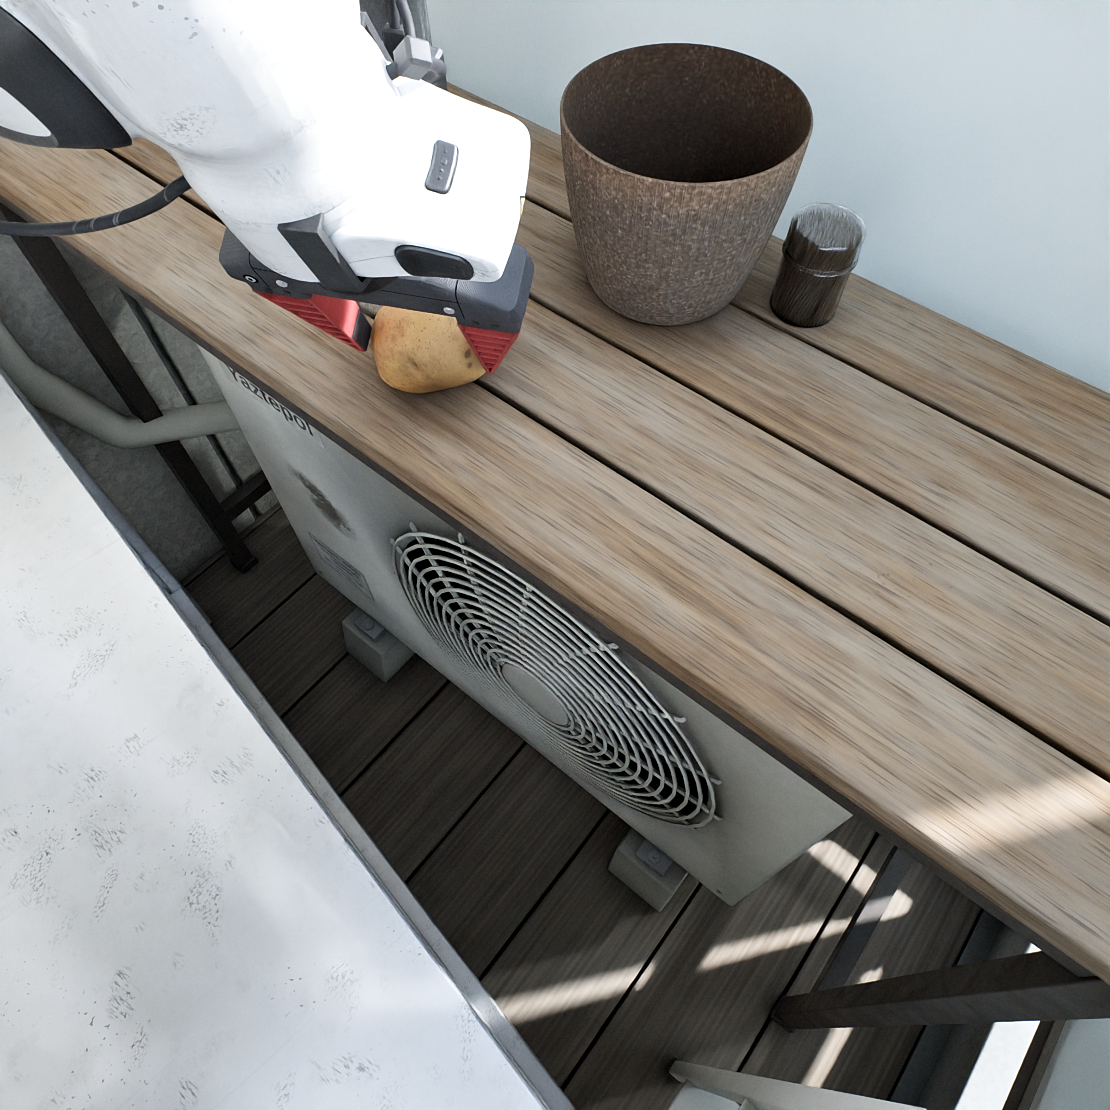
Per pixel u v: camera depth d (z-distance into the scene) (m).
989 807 0.405
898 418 0.539
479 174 0.315
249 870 0.515
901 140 0.566
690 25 0.608
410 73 0.291
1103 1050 0.749
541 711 0.853
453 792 1.142
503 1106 0.450
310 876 0.513
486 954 1.034
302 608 1.296
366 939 0.494
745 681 0.440
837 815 0.587
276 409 0.789
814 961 1.031
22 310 0.880
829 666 0.445
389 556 0.889
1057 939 0.381
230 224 0.307
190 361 1.093
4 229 0.320
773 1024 0.994
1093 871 0.389
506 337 0.437
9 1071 0.458
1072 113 0.490
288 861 0.518
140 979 0.483
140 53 0.214
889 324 0.586
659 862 1.003
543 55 0.714
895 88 0.545
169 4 0.201
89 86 0.246
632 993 1.011
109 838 0.525
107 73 0.225
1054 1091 0.778
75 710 0.571
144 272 0.614
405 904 0.937
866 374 0.567
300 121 0.251
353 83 0.264
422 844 1.105
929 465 0.518
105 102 0.253
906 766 0.415
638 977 1.031
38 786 0.543
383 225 0.306
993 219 0.562
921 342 0.576
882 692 0.437
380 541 0.872
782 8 0.557
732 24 0.587
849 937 0.913
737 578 0.474
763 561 0.486
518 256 0.394
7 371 0.854
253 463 1.300
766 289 0.605
